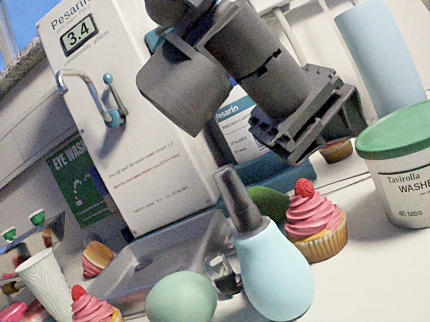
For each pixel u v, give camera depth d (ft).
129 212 1.955
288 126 0.945
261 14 2.229
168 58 0.824
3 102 2.986
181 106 0.804
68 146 2.937
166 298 0.878
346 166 1.672
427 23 2.172
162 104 0.799
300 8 2.343
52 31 1.773
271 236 0.751
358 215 1.120
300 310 0.748
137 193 1.916
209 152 2.172
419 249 0.737
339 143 1.767
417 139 0.716
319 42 2.396
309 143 0.964
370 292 0.709
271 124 1.012
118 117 1.724
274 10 2.172
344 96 0.960
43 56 2.744
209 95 0.826
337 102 0.968
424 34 2.203
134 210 1.946
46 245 1.804
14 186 3.198
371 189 1.254
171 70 0.823
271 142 0.989
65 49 1.773
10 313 1.654
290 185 1.760
